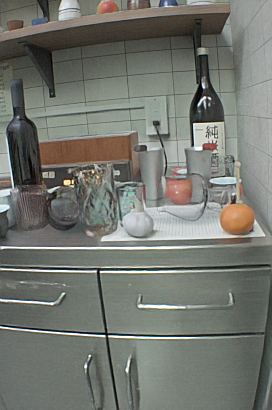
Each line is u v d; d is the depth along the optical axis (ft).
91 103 3.666
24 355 2.219
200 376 2.048
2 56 3.413
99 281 1.986
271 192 2.131
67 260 1.979
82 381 2.204
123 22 2.655
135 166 3.219
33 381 2.285
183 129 3.600
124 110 3.636
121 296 1.962
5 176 3.988
